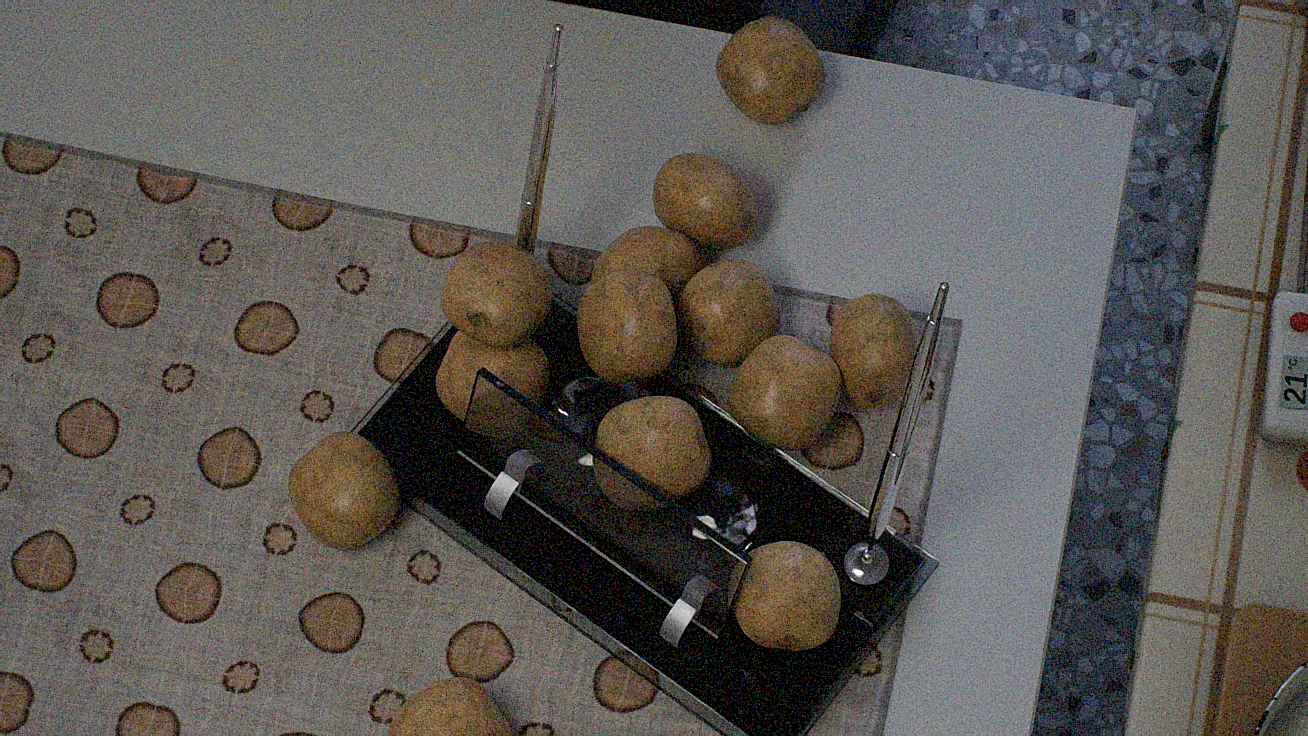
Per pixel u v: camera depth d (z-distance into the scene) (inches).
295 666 53.24
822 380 53.68
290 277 56.32
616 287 53.21
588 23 58.59
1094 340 55.88
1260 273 56.86
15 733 52.74
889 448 50.98
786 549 52.13
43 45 58.37
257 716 52.87
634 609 53.17
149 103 57.85
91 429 55.07
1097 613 85.45
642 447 51.77
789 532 53.77
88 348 55.73
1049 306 56.15
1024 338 55.89
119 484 54.63
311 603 53.72
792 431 53.65
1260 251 57.04
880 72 58.16
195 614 53.63
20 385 55.42
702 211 54.97
